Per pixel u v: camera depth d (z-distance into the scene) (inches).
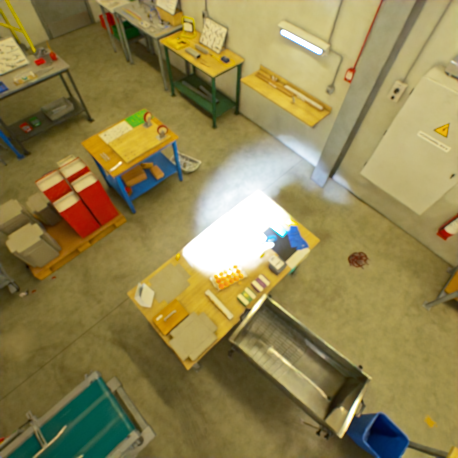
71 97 177.40
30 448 70.58
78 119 179.12
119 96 190.79
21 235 114.26
